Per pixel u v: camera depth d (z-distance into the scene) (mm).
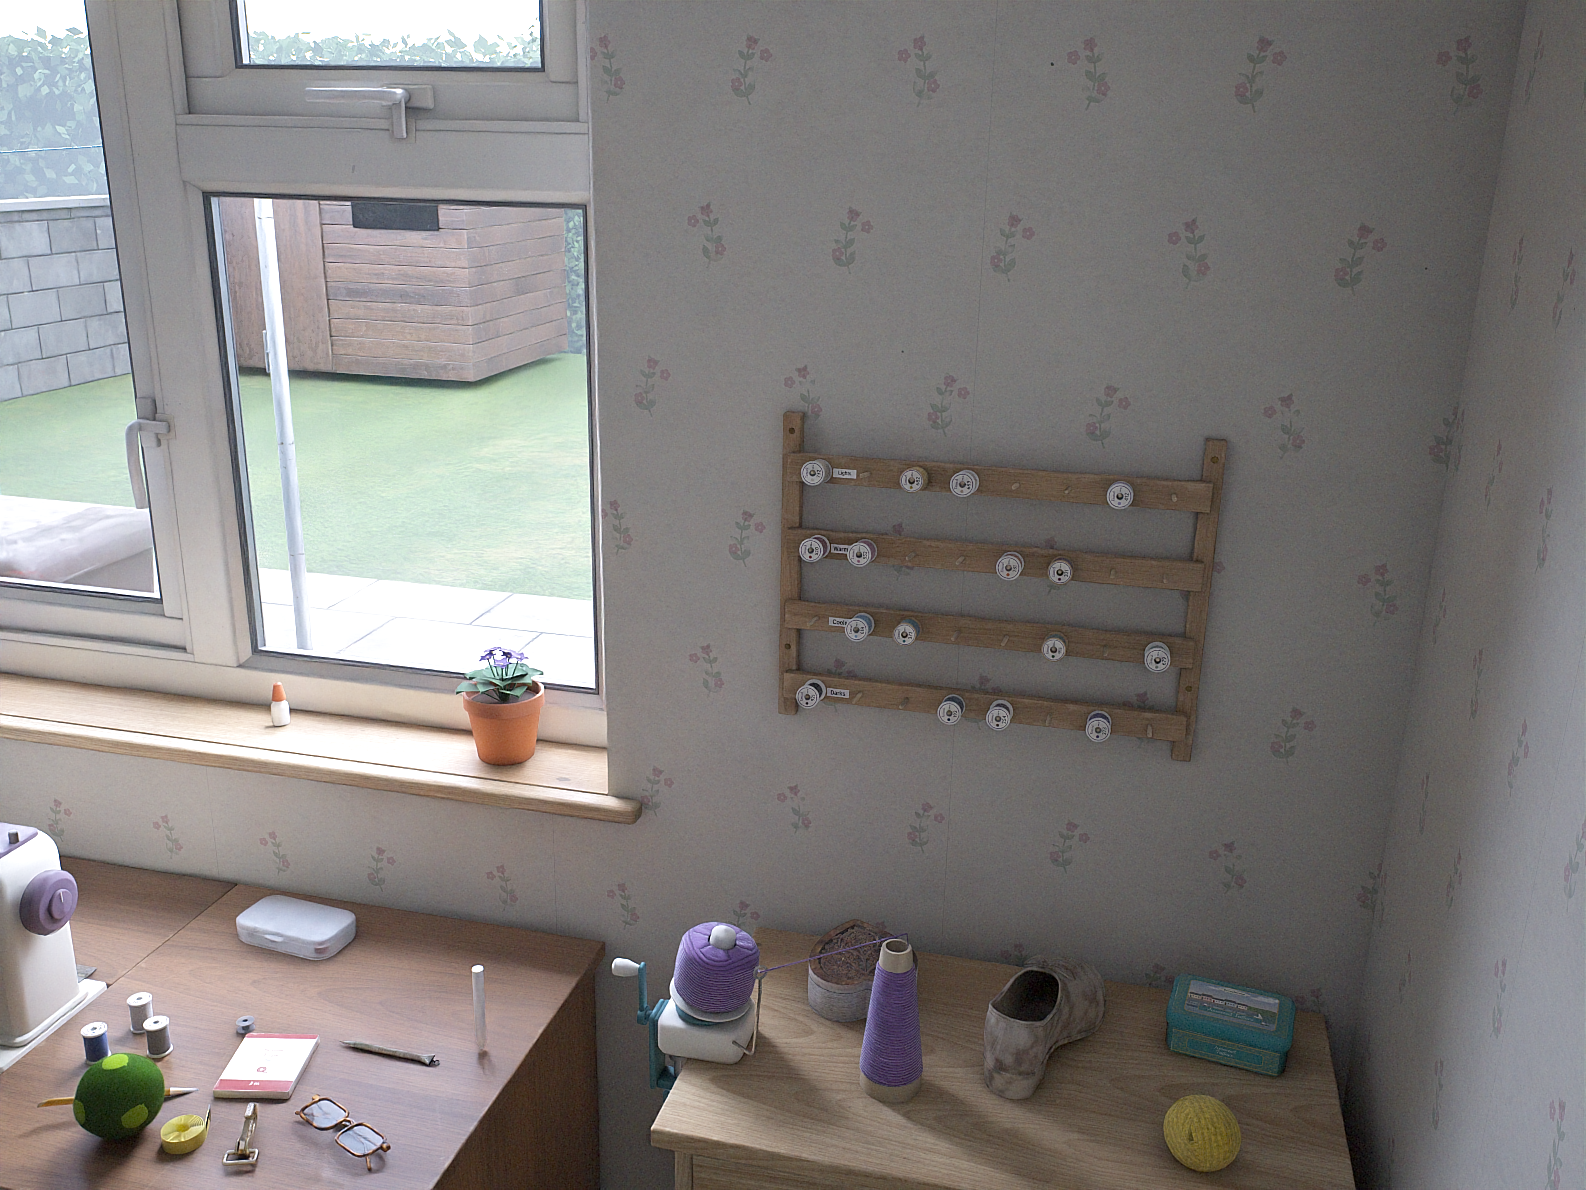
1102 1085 1542
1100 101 1463
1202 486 1519
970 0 1465
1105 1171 1414
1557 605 1066
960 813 1742
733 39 1536
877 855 1788
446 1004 1764
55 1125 1542
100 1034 1633
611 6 1558
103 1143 1516
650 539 1737
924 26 1483
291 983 1802
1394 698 1569
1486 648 1259
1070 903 1741
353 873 2006
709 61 1549
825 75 1523
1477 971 1189
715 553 1721
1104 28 1441
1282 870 1661
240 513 2061
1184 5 1417
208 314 1969
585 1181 1956
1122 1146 1450
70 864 2080
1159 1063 1581
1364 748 1594
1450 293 1435
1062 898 1742
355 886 2012
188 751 1972
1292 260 1462
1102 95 1460
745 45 1534
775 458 1665
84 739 2010
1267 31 1406
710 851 1848
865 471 1607
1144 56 1440
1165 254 1491
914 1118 1485
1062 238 1512
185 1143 1500
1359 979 1677
